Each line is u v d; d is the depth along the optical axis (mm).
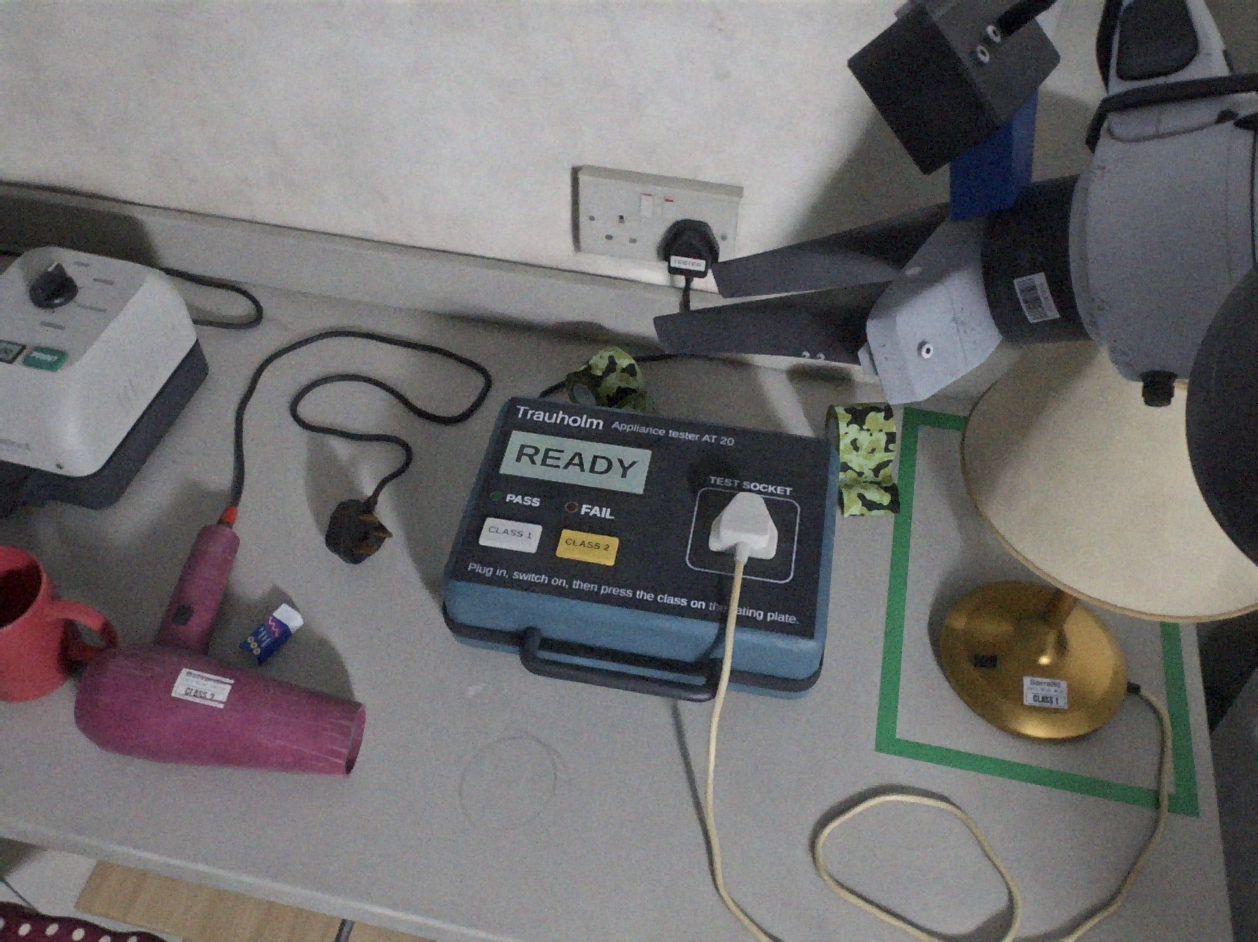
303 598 946
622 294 1093
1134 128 353
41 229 1203
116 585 952
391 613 937
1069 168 916
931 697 892
